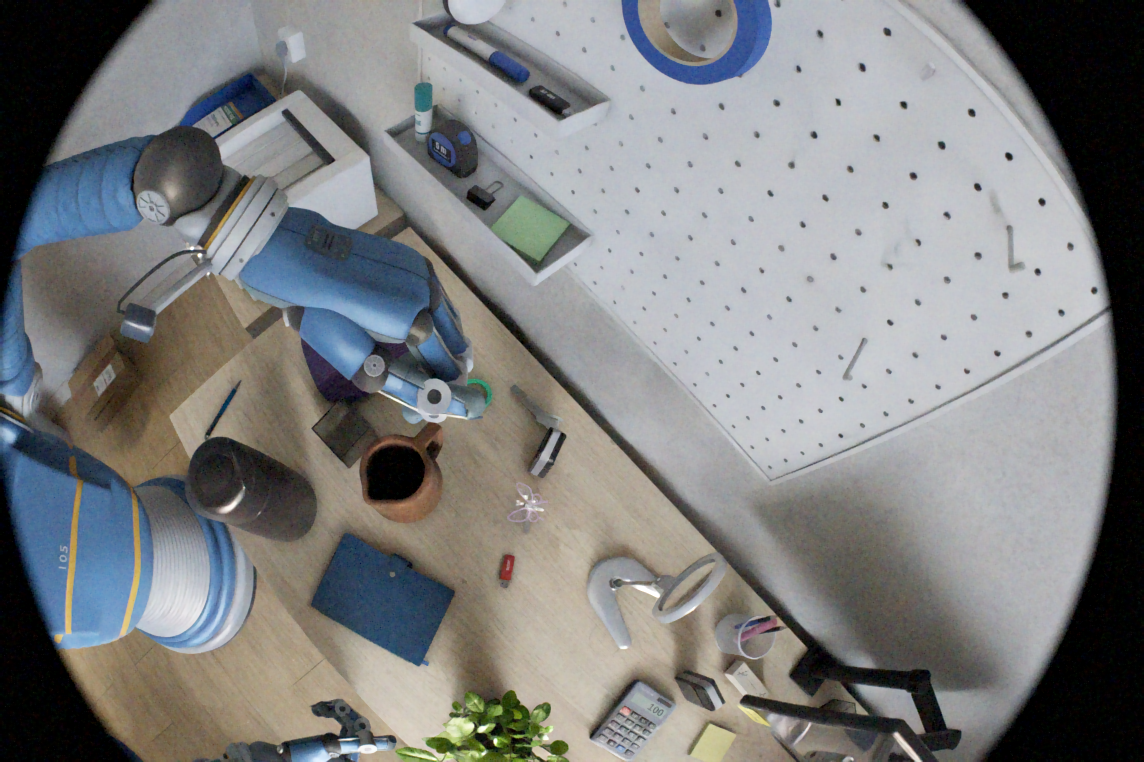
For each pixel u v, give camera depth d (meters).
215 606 1.131
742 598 0.891
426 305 0.400
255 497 0.556
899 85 0.227
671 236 0.511
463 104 0.612
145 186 0.246
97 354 1.309
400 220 1.092
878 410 0.427
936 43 0.181
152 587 0.888
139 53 0.765
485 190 0.624
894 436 0.422
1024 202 0.198
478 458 0.899
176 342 1.545
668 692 0.805
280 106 0.905
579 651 0.810
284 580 0.755
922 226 0.284
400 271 0.390
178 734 1.055
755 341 0.514
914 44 0.196
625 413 0.916
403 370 0.390
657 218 0.508
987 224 0.235
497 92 0.436
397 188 1.034
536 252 0.596
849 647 0.794
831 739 0.446
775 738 0.786
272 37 0.997
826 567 0.707
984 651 0.467
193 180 0.269
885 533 0.548
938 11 0.176
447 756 0.551
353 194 0.940
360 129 0.975
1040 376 0.268
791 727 0.519
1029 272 0.222
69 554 0.589
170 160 0.248
